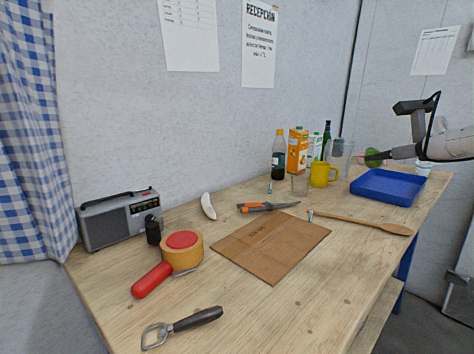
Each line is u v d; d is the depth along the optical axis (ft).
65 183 1.963
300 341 1.407
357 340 3.719
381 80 4.982
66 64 1.947
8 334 2.111
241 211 2.659
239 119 3.388
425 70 4.512
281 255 2.068
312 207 2.926
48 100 1.831
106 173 2.322
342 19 4.687
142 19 2.250
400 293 4.918
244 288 1.754
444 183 3.659
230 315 1.554
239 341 1.404
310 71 4.354
